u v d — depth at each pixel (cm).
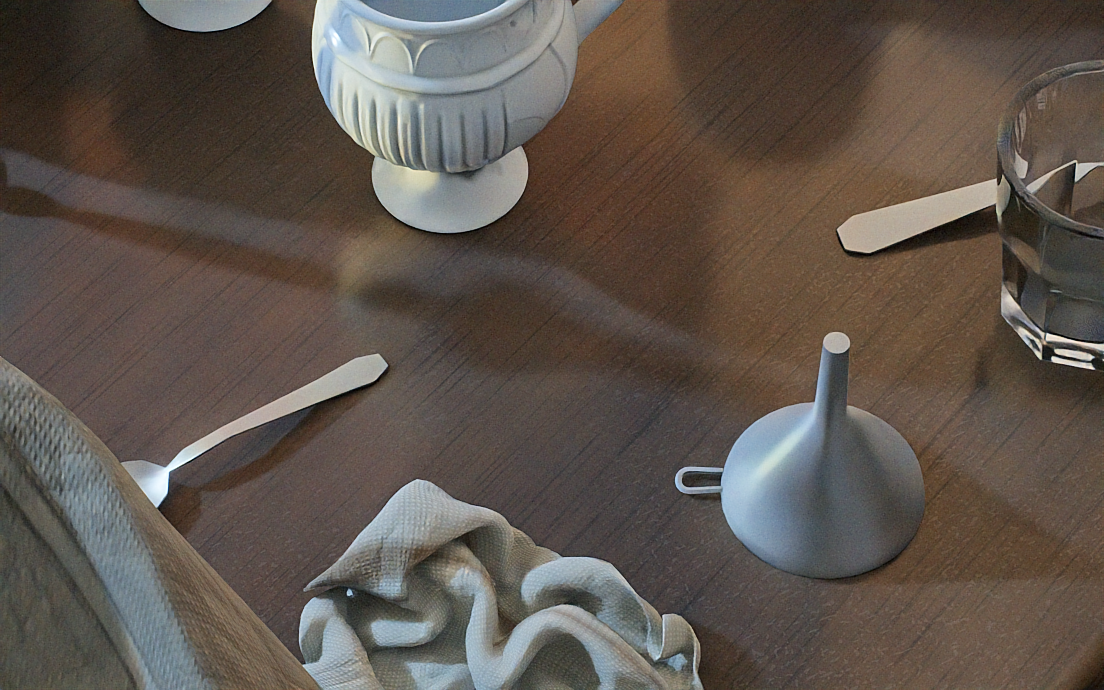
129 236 123.9
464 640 112.1
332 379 119.0
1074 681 111.2
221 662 85.7
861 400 118.5
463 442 117.7
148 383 119.6
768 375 119.3
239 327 121.1
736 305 121.3
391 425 118.2
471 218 123.6
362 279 122.4
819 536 113.1
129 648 87.0
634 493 116.2
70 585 88.1
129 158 126.3
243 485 116.7
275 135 126.9
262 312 121.5
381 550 111.1
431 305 121.6
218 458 117.4
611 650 109.5
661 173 125.4
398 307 121.5
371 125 116.9
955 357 119.7
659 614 113.0
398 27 113.1
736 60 129.0
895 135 126.4
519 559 113.2
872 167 125.4
